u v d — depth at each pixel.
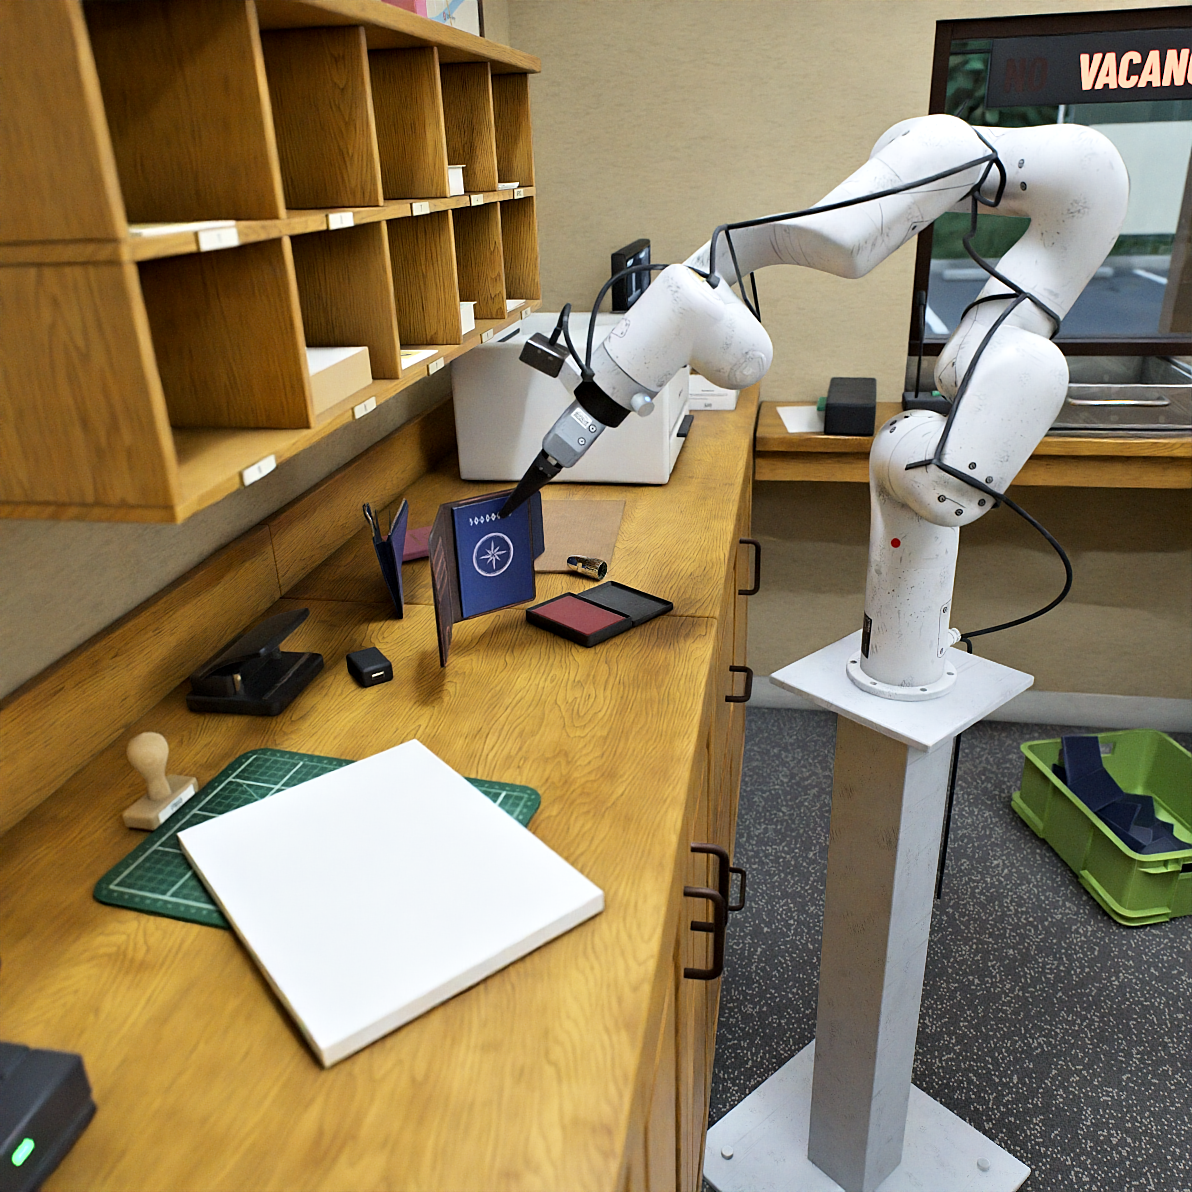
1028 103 2.141
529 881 0.738
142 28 0.716
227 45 0.710
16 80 0.548
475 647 1.140
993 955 1.915
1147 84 2.090
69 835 0.840
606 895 0.749
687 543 1.422
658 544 1.423
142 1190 0.544
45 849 0.824
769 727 2.702
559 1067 0.608
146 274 0.789
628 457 1.655
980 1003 1.809
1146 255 12.068
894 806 1.191
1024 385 0.942
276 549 1.274
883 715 1.109
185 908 0.747
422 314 1.166
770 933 1.989
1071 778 2.243
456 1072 0.608
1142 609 2.508
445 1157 0.556
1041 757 2.284
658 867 0.776
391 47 1.049
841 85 2.173
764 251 1.032
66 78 0.543
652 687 1.040
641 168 2.312
